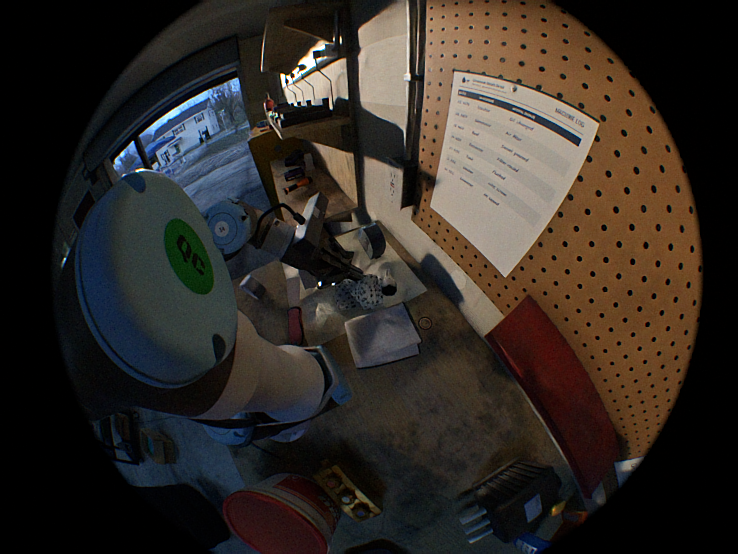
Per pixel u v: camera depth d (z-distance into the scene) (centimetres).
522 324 20.3
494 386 33.5
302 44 40.7
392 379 36.5
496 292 29.5
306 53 45.7
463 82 15.7
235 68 108.5
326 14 18.3
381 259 56.1
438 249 44.3
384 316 44.2
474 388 33.9
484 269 30.3
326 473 20.2
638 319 6.9
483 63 11.5
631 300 8.0
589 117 6.0
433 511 16.9
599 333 12.6
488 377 35.0
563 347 17.5
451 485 20.8
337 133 56.8
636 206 5.5
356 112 46.2
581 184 10.9
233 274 167.6
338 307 46.1
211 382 5.1
